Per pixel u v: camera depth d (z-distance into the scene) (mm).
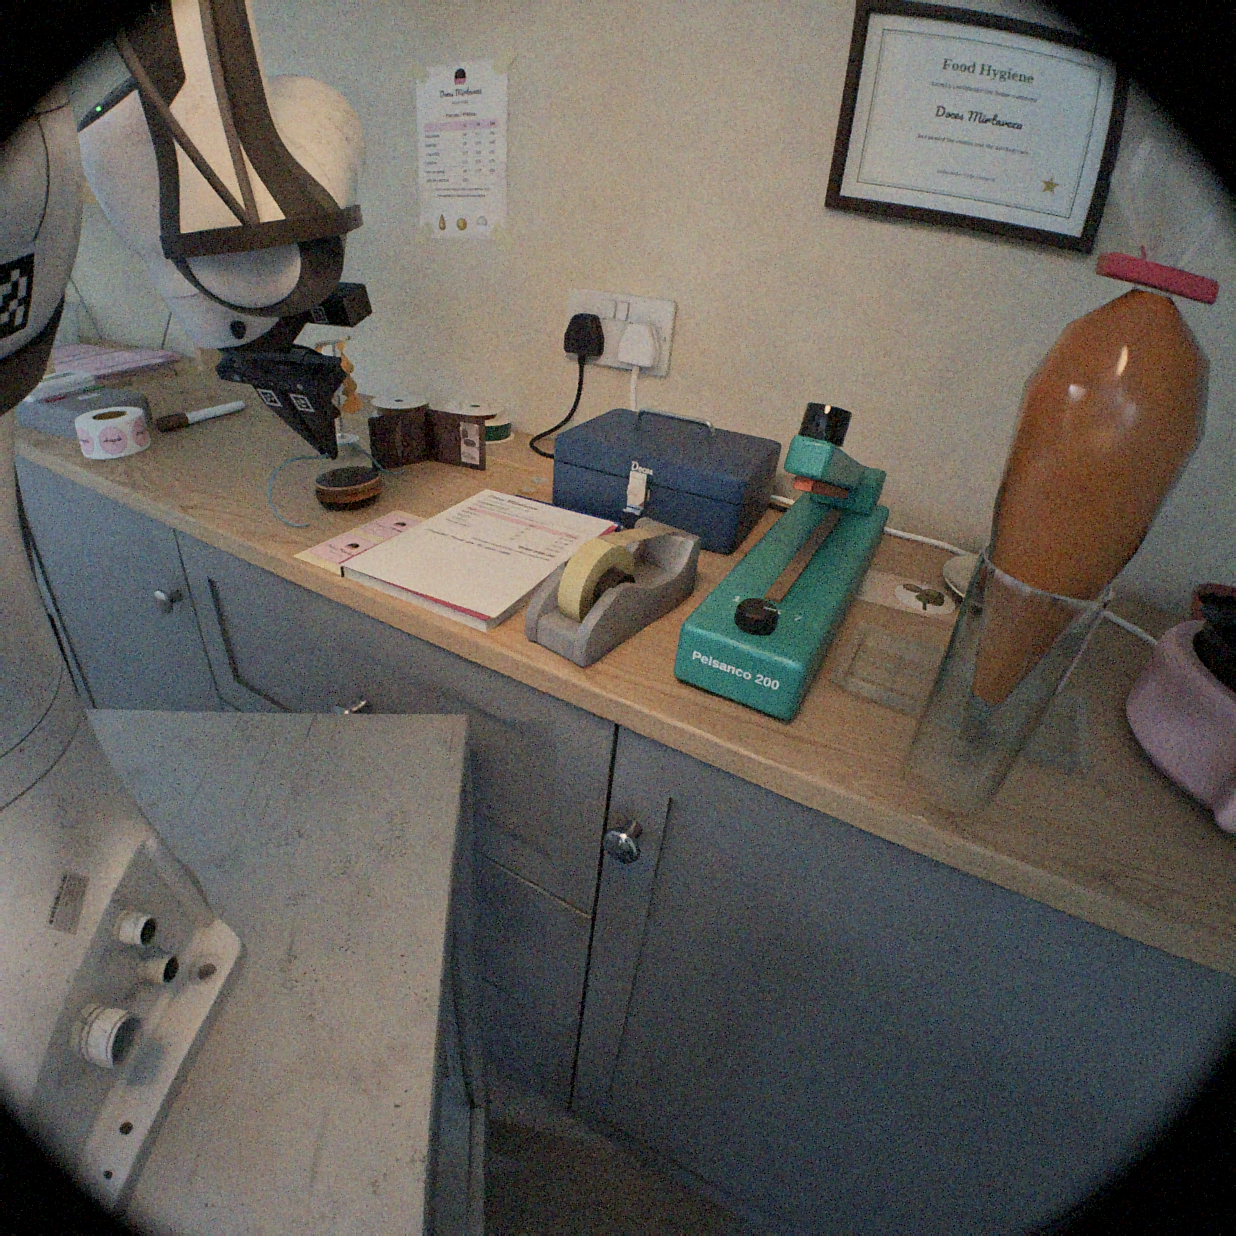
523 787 545
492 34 708
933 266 609
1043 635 309
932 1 501
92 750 256
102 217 1224
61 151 122
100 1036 220
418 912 347
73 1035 219
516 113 740
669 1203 803
